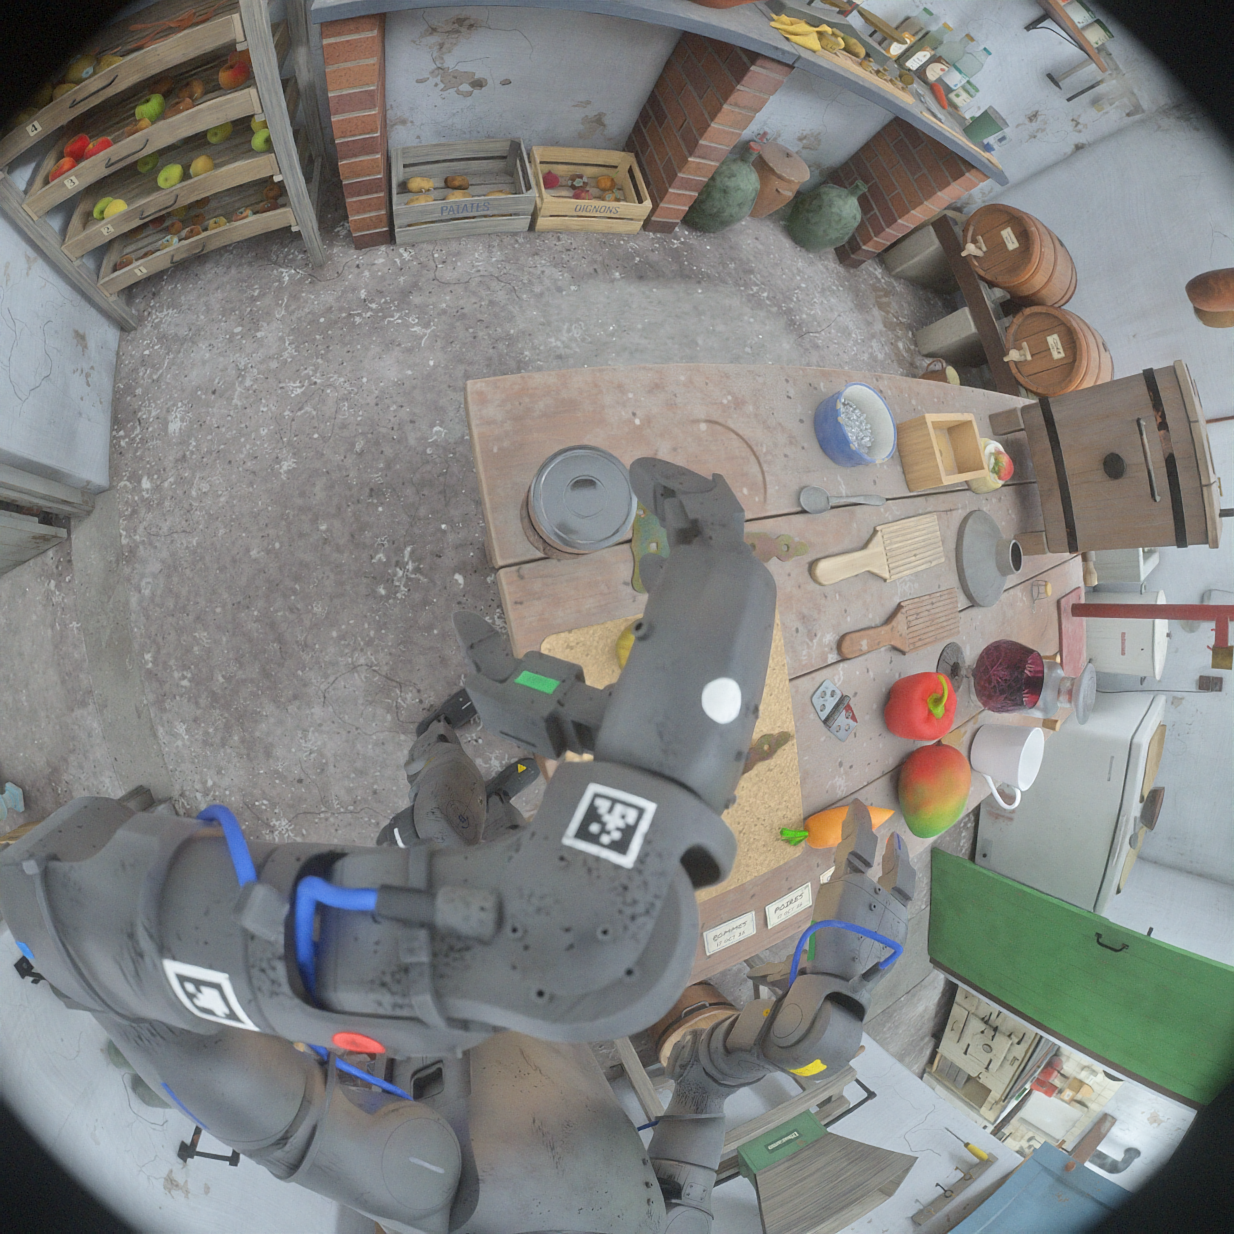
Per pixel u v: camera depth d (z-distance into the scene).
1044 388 1.183
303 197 0.725
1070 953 0.994
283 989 0.071
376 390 1.089
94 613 0.844
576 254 1.235
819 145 1.187
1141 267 0.799
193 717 0.953
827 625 0.468
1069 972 0.981
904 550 0.497
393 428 1.108
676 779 0.117
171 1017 0.061
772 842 0.453
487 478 0.367
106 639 0.859
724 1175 0.724
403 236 1.038
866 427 0.467
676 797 0.108
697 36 0.653
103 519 0.843
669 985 0.081
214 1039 0.091
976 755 0.547
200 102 0.354
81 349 0.631
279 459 1.020
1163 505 0.336
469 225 1.082
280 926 0.079
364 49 0.398
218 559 0.976
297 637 1.049
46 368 0.507
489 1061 0.216
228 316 0.933
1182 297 0.680
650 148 1.077
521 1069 0.219
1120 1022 0.668
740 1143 0.724
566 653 0.386
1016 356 1.198
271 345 0.987
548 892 0.091
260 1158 0.070
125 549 0.875
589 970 0.080
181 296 0.867
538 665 0.166
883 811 0.451
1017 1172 0.320
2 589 0.689
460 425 1.160
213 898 0.078
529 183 1.025
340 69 0.425
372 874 0.097
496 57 0.714
